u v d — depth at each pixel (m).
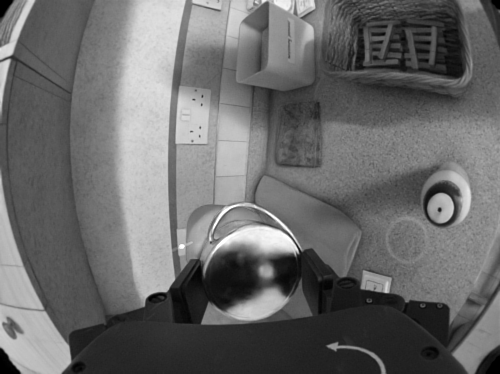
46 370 0.111
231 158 0.580
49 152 0.232
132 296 0.501
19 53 0.082
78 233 0.374
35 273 0.141
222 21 0.466
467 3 0.093
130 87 0.397
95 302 0.376
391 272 0.308
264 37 0.460
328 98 0.417
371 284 0.332
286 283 0.105
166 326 0.050
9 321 0.079
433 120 0.236
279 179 0.581
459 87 0.139
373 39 0.282
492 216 0.153
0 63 0.057
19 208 0.132
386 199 0.323
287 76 0.403
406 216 0.290
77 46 0.275
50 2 0.092
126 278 0.484
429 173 0.252
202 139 0.519
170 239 0.539
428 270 0.246
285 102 0.537
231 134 0.563
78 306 0.257
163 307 0.070
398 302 0.059
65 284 0.231
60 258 0.239
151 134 0.454
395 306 0.058
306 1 0.404
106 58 0.344
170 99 0.457
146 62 0.400
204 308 0.108
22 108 0.127
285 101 0.537
